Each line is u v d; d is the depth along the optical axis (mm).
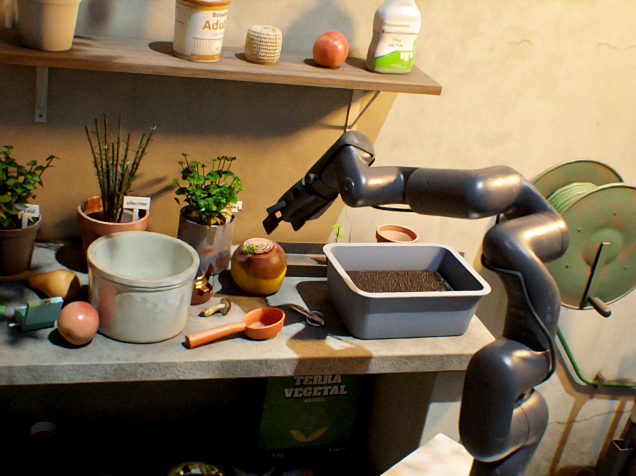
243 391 2545
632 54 2420
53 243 2165
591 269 2417
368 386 2444
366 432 2451
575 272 2403
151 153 2168
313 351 1923
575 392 2909
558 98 2416
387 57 2085
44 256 2103
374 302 1945
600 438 3035
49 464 2252
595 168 2484
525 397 1589
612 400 2972
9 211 1946
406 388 2223
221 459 2370
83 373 1771
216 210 2079
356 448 2498
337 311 2063
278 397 2290
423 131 2346
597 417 2987
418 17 2079
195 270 1848
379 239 2287
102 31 2014
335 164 1800
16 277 2000
